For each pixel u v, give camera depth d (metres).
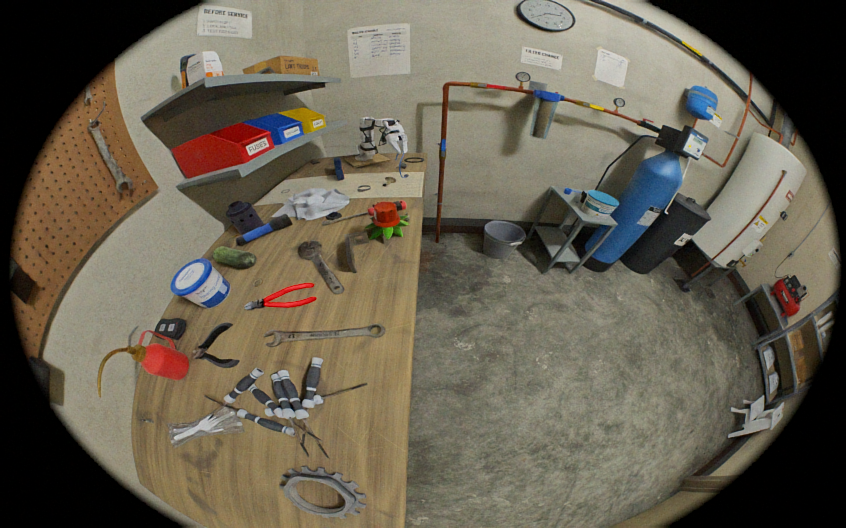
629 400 0.821
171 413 0.186
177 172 0.345
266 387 0.273
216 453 0.156
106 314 0.184
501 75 0.722
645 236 1.328
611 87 0.624
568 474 0.548
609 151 1.043
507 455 0.701
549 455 0.667
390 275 0.448
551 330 1.217
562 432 0.760
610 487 0.386
